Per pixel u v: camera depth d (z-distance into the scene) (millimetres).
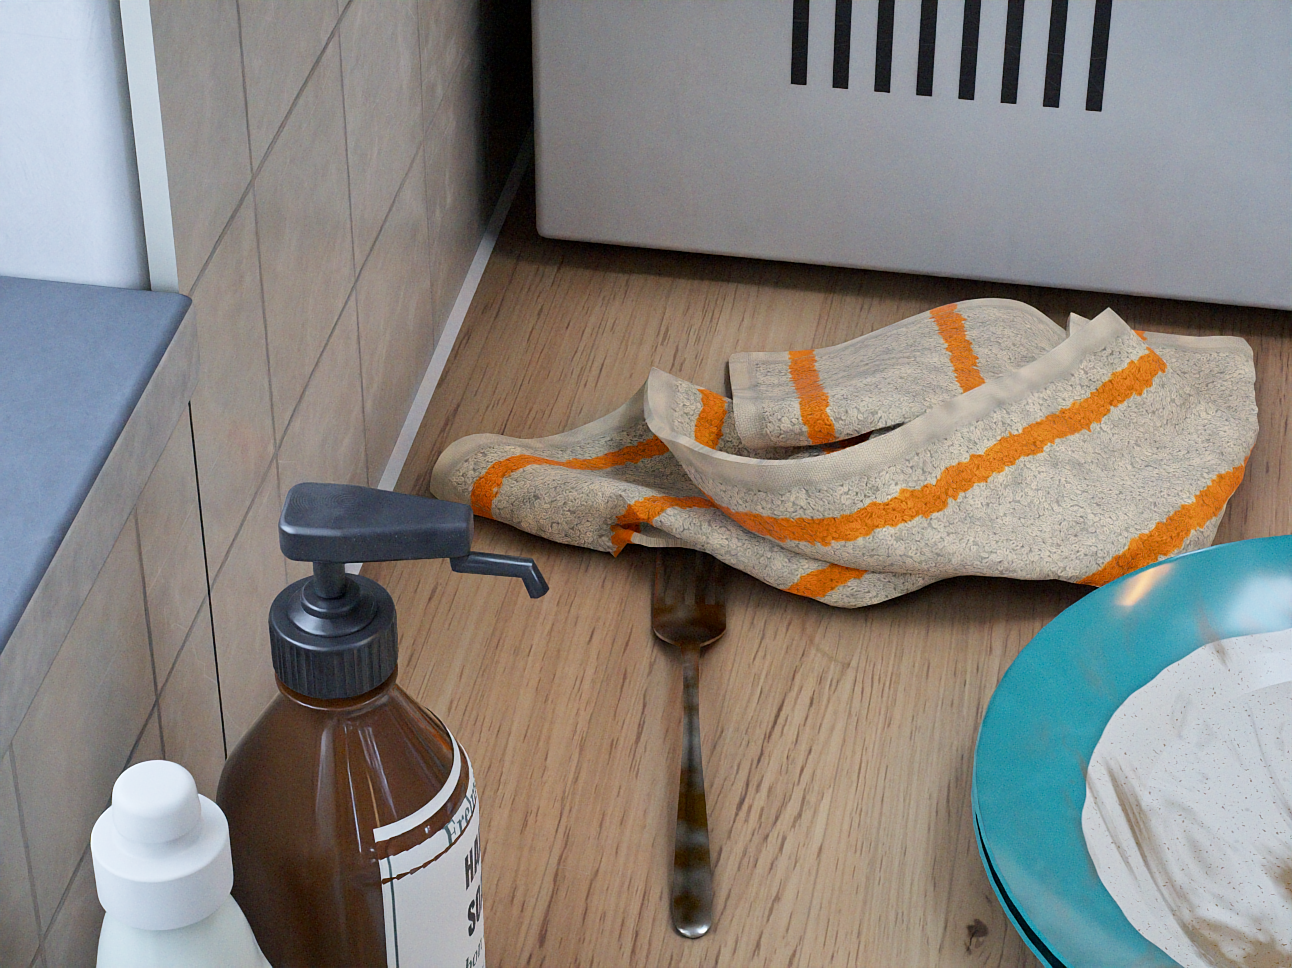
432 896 854
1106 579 1084
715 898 981
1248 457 1147
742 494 1079
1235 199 1199
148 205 864
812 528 1071
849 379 1140
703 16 1193
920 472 1070
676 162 1233
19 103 850
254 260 952
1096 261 1226
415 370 1186
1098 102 1184
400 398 1166
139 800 683
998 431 1098
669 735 1043
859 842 1001
